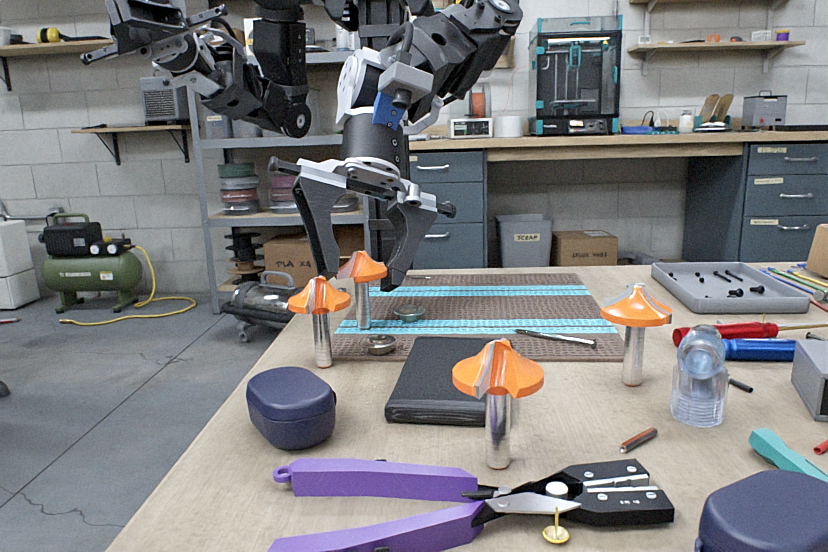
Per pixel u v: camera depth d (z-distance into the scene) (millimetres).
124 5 595
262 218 3061
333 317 572
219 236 3551
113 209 3534
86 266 3238
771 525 211
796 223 2738
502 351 297
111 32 663
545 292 626
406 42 499
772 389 388
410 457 323
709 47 3058
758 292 587
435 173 2747
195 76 777
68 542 1401
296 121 963
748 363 432
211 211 3514
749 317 533
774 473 243
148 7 634
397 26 856
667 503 258
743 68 3205
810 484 234
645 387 399
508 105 3301
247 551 252
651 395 386
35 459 1777
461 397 362
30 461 1766
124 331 2961
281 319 2549
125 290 3325
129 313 3266
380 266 515
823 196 2702
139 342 2793
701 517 227
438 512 253
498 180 3405
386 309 584
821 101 3227
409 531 242
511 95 3290
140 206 3523
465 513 252
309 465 292
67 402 2167
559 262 3122
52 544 1394
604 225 3446
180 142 3420
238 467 318
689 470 301
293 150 3407
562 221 3449
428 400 359
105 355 2636
